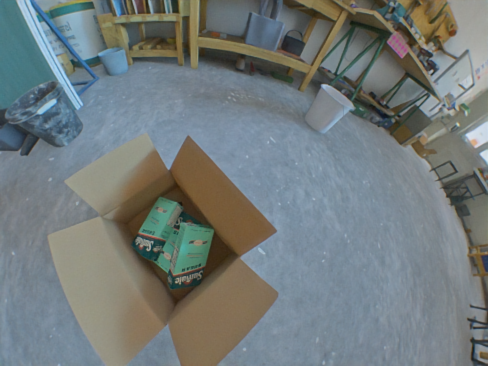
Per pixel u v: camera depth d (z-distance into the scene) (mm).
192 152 305
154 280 278
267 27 726
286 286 367
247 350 251
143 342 137
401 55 575
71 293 122
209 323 173
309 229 484
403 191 819
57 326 146
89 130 496
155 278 289
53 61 299
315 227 493
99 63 852
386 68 1104
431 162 1870
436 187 1287
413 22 490
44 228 261
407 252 513
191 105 710
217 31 1021
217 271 302
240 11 860
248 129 693
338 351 254
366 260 453
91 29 599
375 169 833
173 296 292
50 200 309
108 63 675
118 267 206
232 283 231
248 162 584
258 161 598
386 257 475
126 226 346
